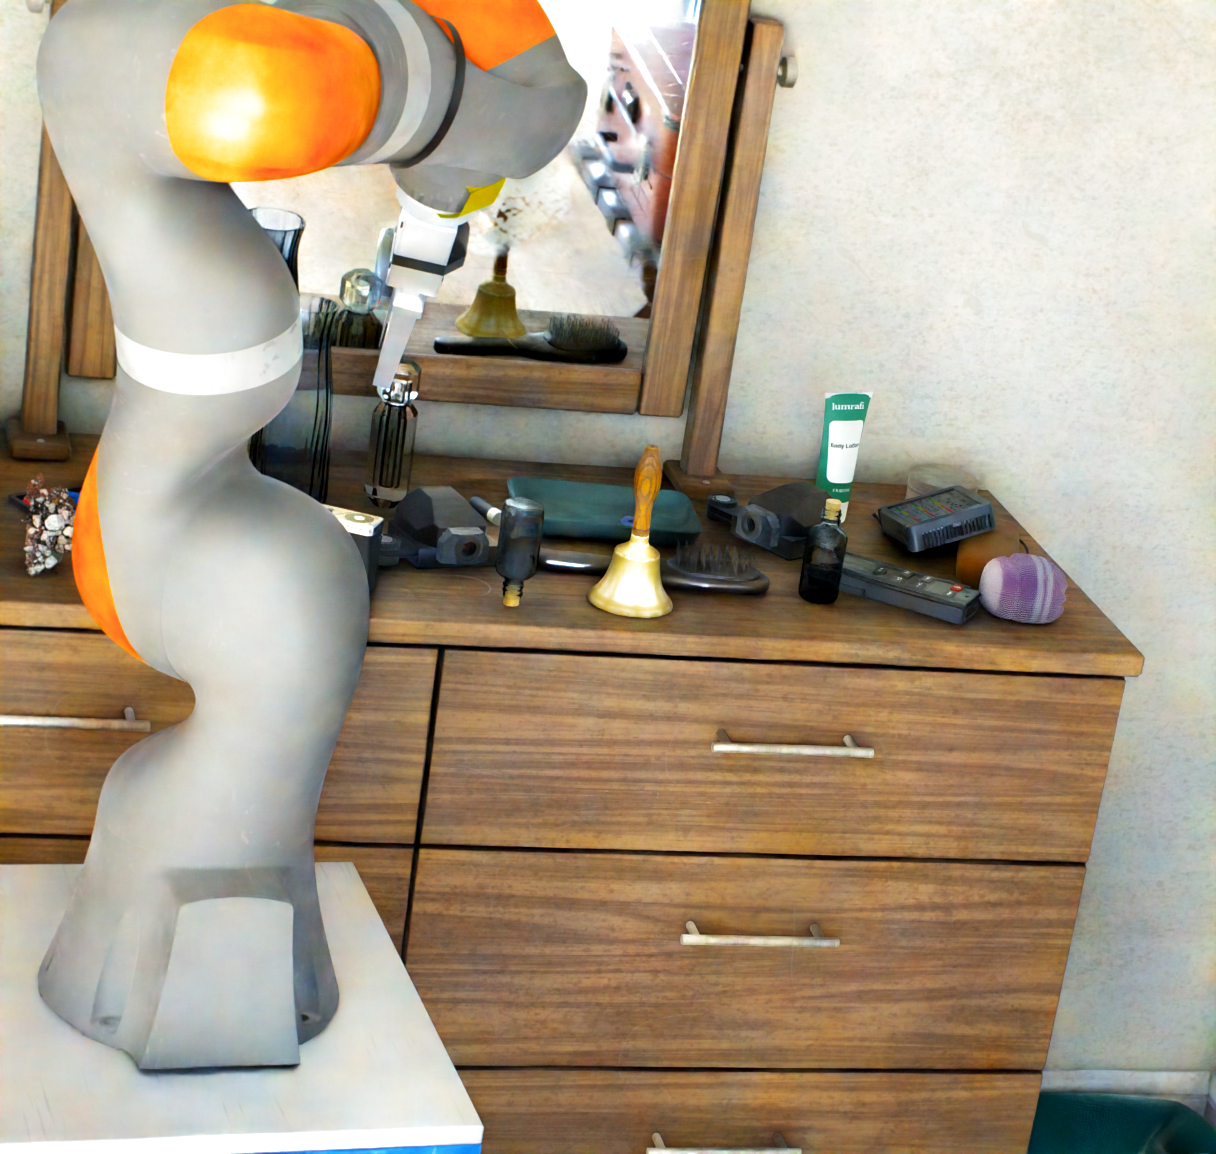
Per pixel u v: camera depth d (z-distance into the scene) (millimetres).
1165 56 3479
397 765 3036
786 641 3076
